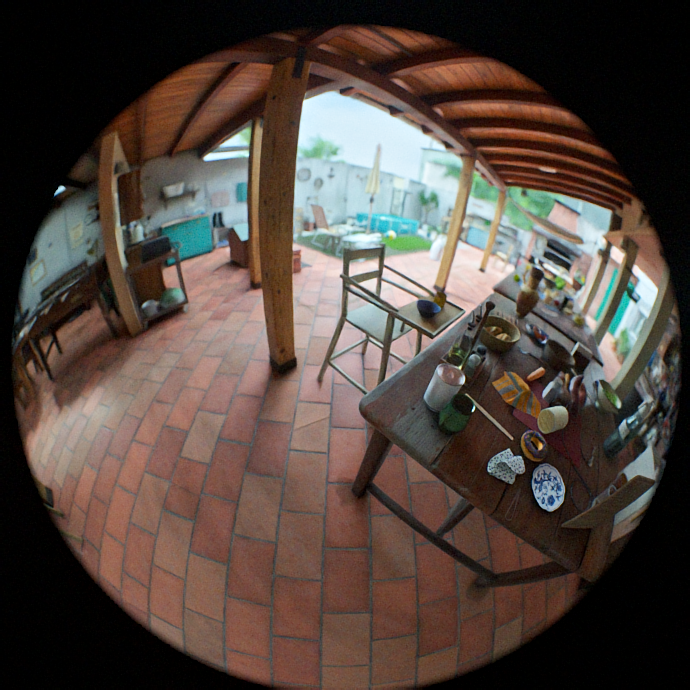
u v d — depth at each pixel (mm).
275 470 1168
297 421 1431
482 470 475
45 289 1329
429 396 602
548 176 1855
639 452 983
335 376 1761
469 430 567
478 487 441
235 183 3728
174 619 328
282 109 610
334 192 5648
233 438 1272
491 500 412
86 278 1155
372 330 1259
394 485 1168
